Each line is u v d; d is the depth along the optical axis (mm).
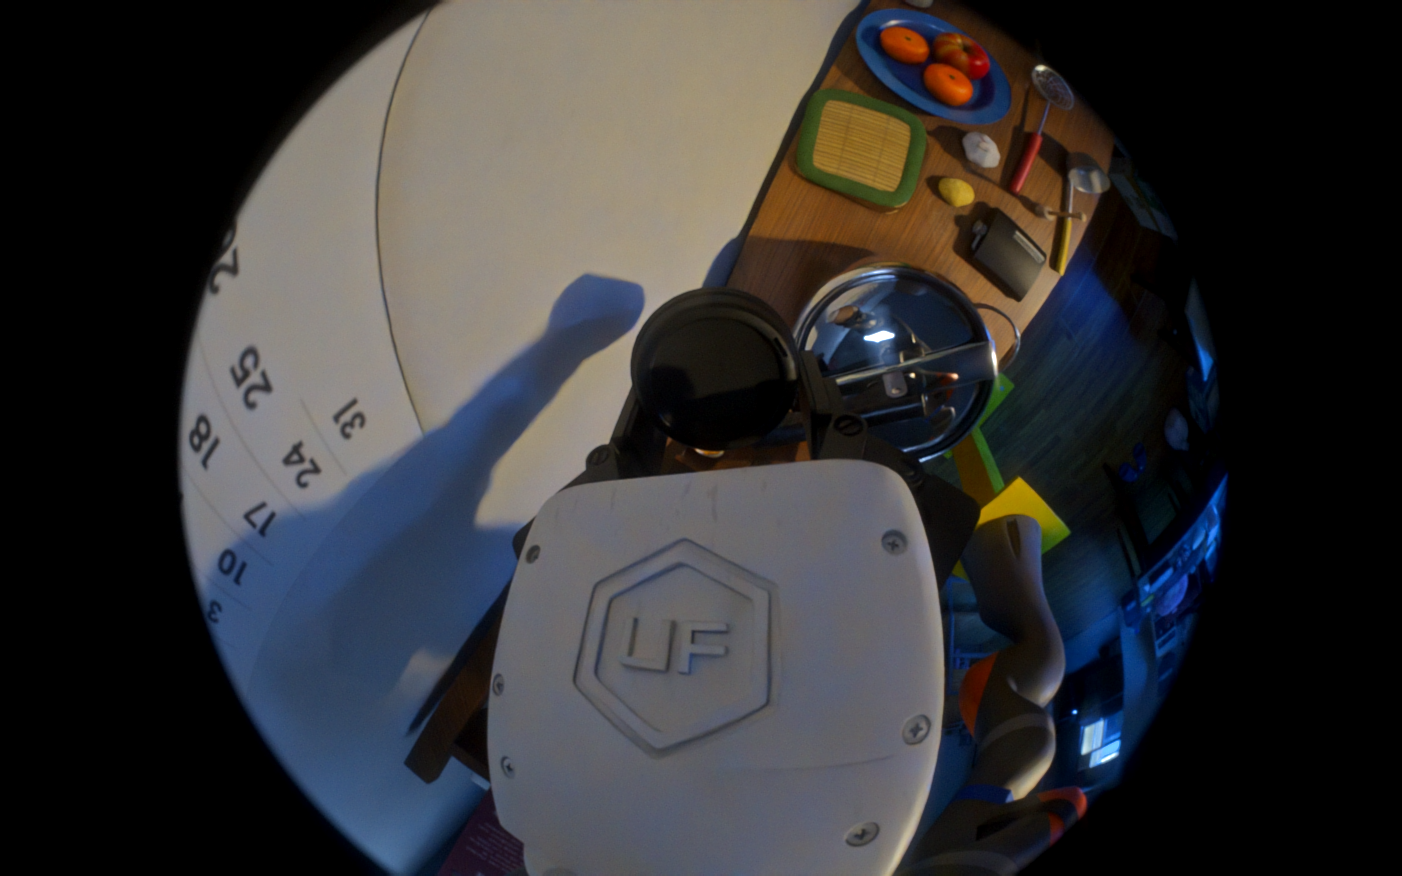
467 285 99
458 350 115
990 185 185
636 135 116
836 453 85
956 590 1429
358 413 70
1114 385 566
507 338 143
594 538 69
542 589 64
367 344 63
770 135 241
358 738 65
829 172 274
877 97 175
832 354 292
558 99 64
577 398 260
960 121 134
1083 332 587
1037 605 339
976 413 263
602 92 75
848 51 133
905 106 168
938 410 274
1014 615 373
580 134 89
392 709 119
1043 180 124
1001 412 1012
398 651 130
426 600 158
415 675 155
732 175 247
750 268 408
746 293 103
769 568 55
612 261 188
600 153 108
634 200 161
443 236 73
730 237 368
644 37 54
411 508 124
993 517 519
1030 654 284
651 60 72
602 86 72
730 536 61
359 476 79
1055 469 973
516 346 153
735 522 63
